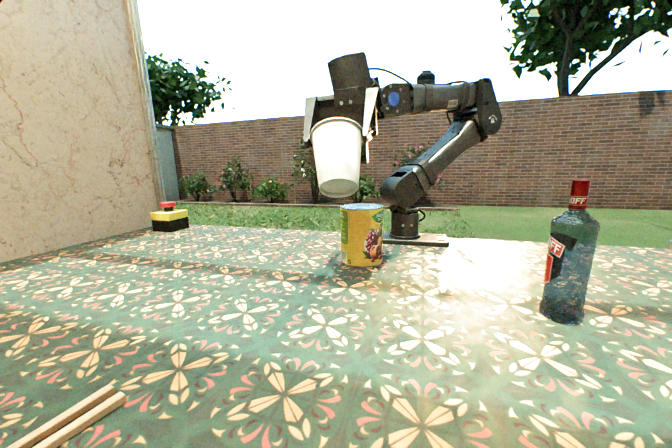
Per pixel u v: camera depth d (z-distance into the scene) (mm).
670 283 410
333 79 524
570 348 275
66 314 359
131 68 801
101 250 635
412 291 403
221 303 379
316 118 458
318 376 245
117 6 757
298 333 309
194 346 289
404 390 228
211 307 369
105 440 191
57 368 262
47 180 632
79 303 387
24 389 237
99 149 730
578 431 191
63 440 189
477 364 256
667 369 244
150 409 215
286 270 493
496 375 242
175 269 508
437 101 597
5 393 232
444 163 635
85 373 254
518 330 305
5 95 559
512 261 512
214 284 441
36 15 596
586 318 325
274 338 301
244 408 214
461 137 640
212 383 240
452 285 419
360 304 370
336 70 513
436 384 234
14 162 579
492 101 634
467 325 317
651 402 211
